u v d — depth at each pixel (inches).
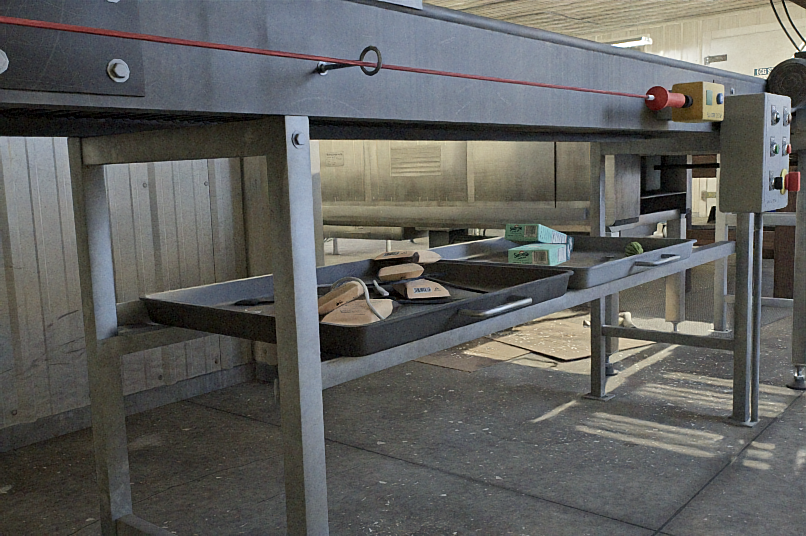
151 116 43.47
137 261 95.58
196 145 35.96
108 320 44.37
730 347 84.40
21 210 84.71
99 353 43.88
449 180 117.20
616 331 92.65
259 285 54.27
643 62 58.52
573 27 391.56
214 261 104.48
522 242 71.60
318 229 106.21
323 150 133.45
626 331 91.84
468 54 41.32
